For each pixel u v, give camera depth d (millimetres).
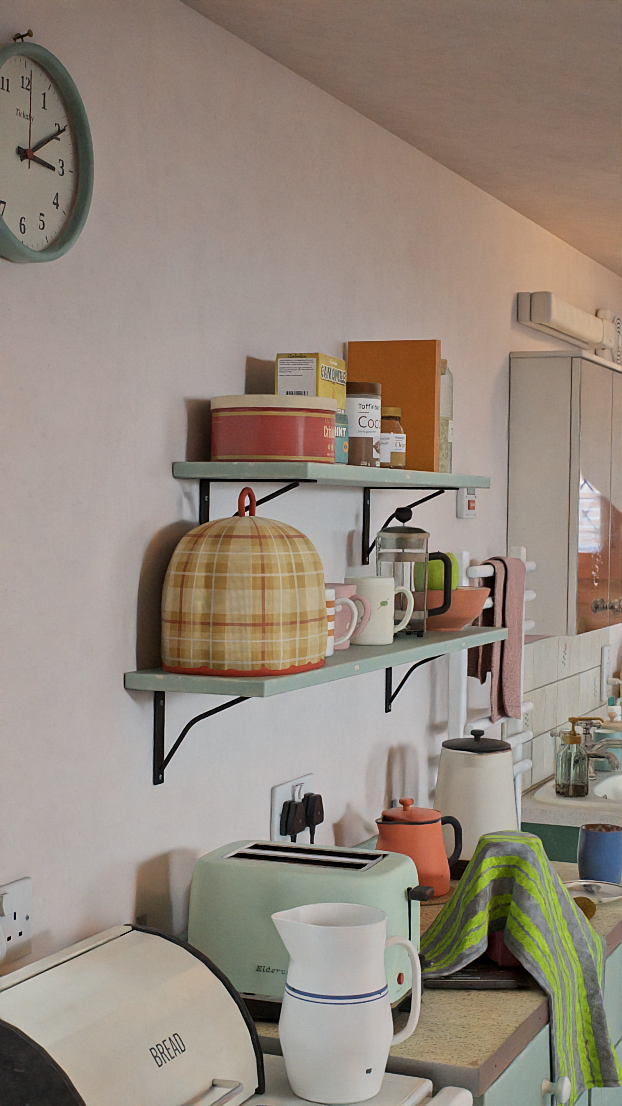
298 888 1987
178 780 2209
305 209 2559
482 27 2255
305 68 2483
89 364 1969
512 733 3498
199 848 2272
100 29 1971
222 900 2021
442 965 2190
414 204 3025
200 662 2040
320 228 2616
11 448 1819
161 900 2172
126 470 2058
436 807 2863
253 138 2377
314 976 1757
